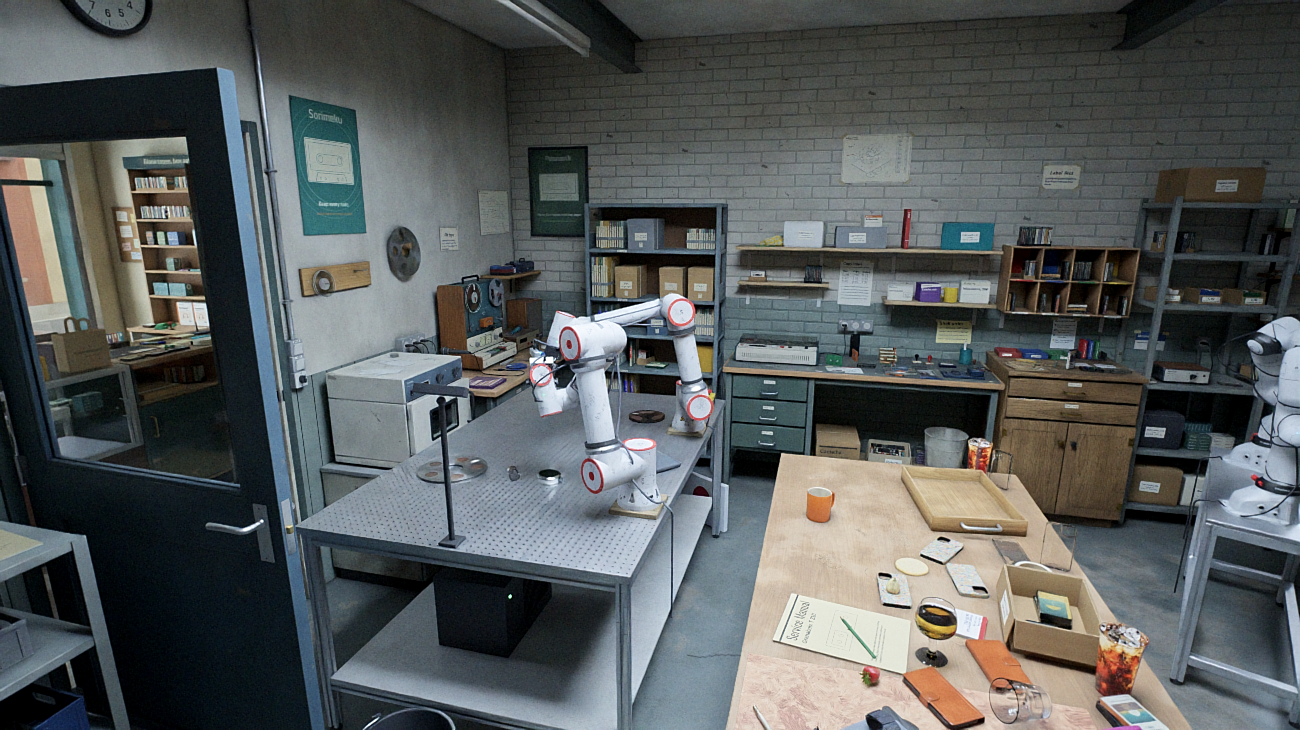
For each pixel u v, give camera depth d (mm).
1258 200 3348
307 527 2085
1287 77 3496
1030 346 4135
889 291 4092
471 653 2352
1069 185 3876
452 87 3976
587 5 3490
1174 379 3622
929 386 3778
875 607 1674
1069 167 3855
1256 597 3083
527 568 1895
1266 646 2732
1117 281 3769
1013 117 3874
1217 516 2380
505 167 4688
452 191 4050
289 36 2768
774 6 3588
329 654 2228
